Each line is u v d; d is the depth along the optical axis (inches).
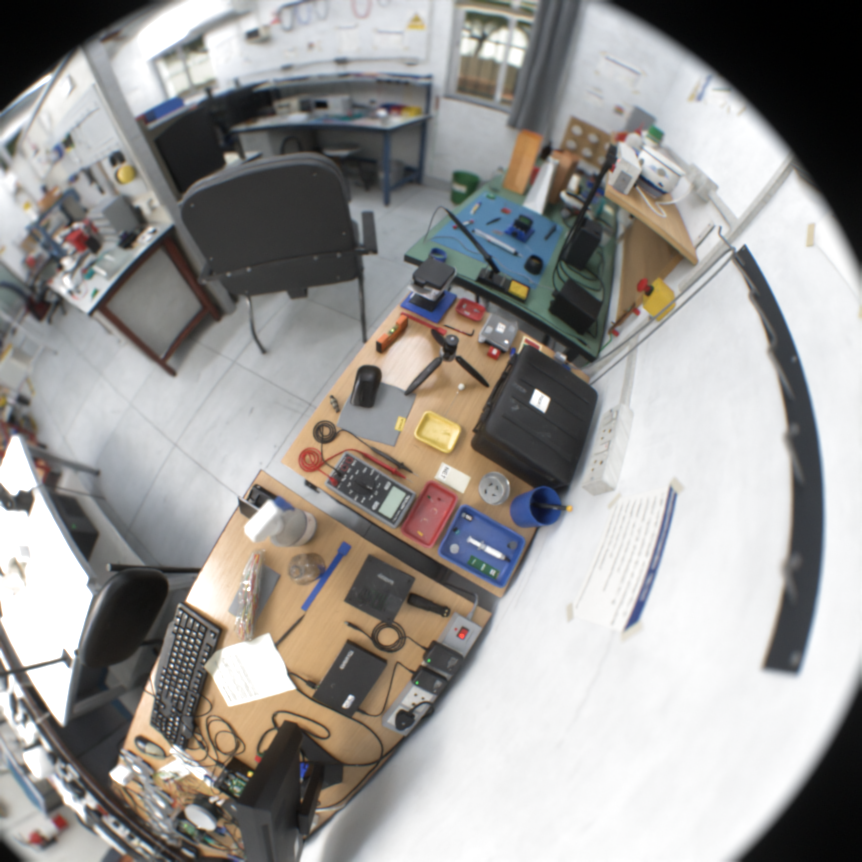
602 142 33.61
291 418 59.32
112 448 58.68
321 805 19.16
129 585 22.77
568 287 27.02
